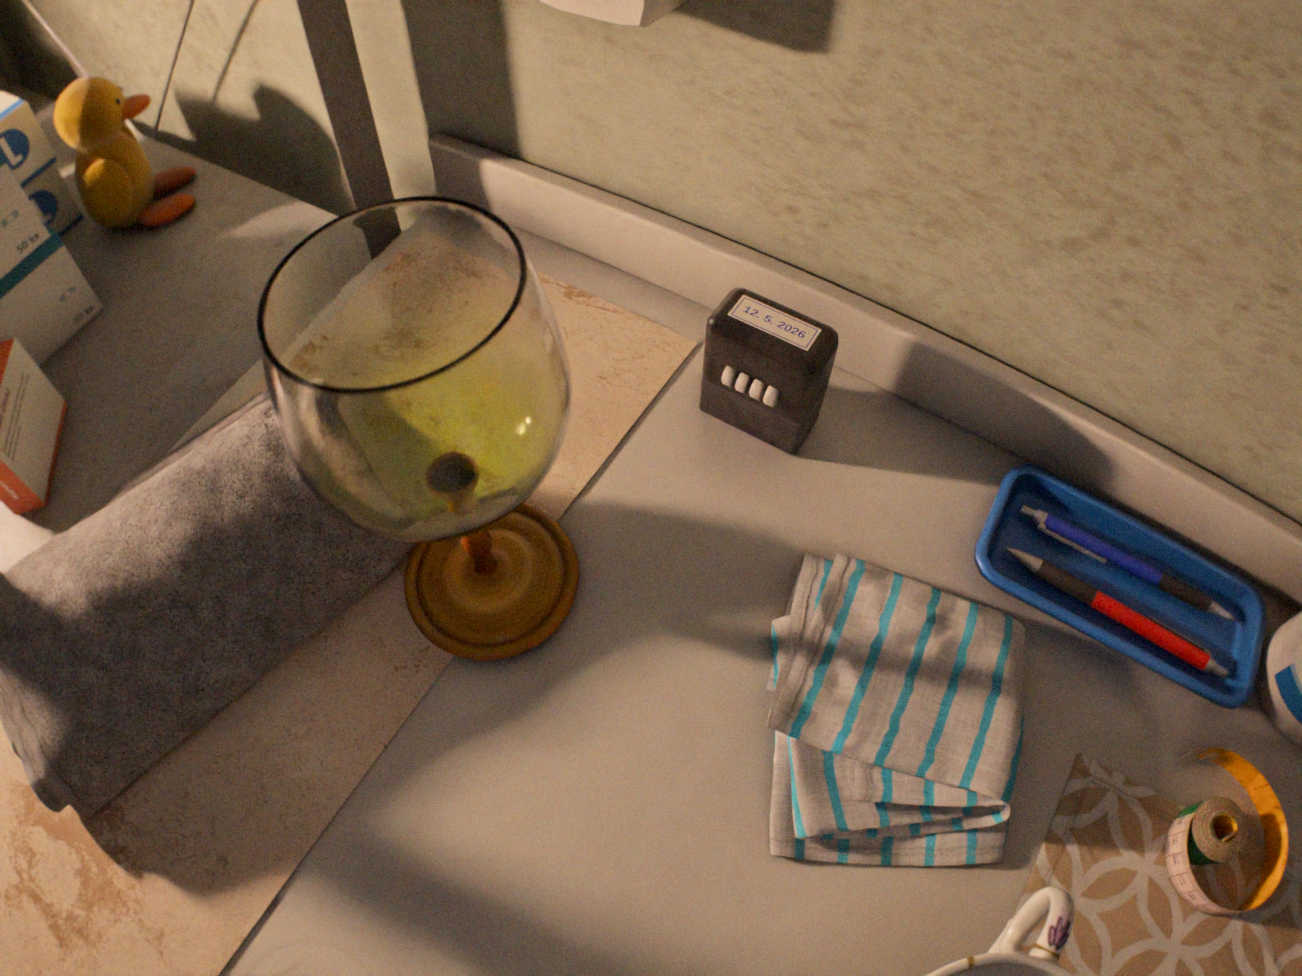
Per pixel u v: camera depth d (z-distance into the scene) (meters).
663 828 0.340
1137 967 0.300
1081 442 0.411
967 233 0.376
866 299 0.441
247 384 0.465
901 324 0.432
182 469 0.358
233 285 0.568
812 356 0.384
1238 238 0.292
